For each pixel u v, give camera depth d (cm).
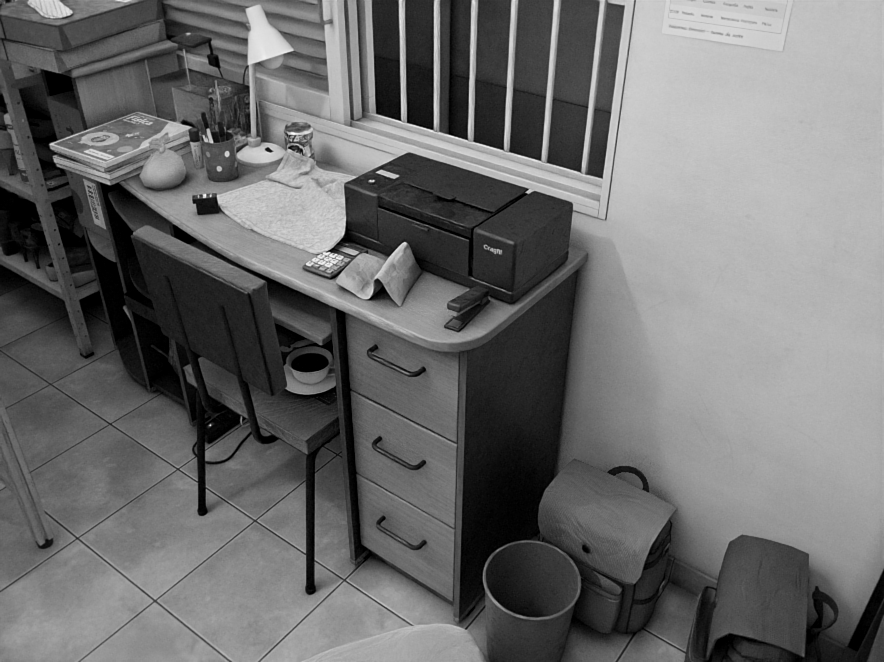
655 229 163.0
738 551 170.7
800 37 131.4
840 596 176.2
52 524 218.2
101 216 239.8
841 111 132.7
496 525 190.3
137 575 204.8
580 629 193.2
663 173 156.5
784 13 131.1
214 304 161.8
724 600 163.0
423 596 200.4
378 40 420.7
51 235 252.5
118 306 275.1
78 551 210.8
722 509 185.0
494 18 374.0
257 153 208.0
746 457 174.6
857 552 168.6
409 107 426.8
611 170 162.6
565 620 171.5
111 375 271.3
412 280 160.0
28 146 237.0
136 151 200.2
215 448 242.9
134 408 257.6
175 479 232.3
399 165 175.0
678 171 154.5
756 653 154.8
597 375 189.5
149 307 232.3
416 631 170.7
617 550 175.7
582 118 368.6
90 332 291.5
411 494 180.2
